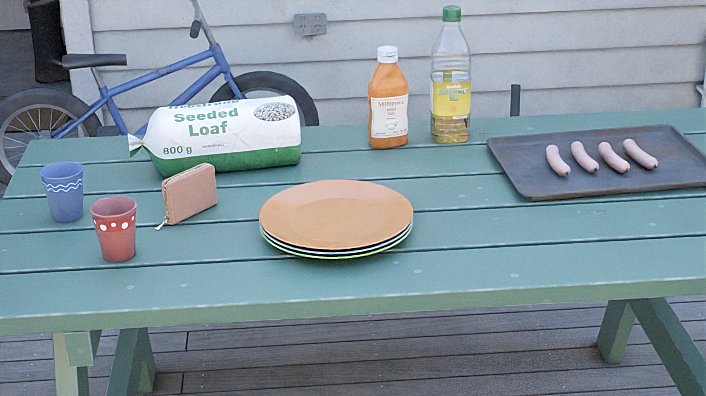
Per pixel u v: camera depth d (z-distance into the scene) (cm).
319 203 195.5
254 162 213.6
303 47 403.5
